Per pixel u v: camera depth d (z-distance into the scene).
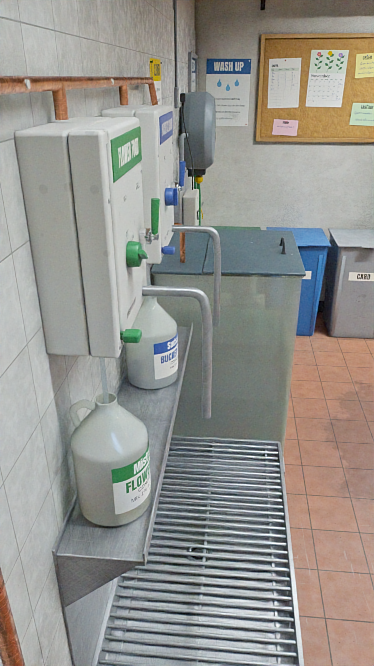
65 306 0.841
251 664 1.261
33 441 0.844
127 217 0.903
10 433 0.753
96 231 0.777
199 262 1.938
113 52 1.261
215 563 1.520
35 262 0.810
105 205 0.759
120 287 0.870
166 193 1.341
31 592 0.861
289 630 1.336
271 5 3.235
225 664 1.329
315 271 3.514
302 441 2.679
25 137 0.724
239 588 1.527
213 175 3.744
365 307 3.609
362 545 2.083
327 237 3.872
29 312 0.806
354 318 3.659
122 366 1.509
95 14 1.097
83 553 0.959
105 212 0.763
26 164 0.741
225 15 3.282
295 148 3.606
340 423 2.817
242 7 3.254
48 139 0.722
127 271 0.921
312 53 3.321
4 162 0.700
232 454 2.063
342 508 2.262
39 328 0.850
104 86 1.084
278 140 3.572
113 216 0.809
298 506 2.273
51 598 0.963
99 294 0.825
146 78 1.531
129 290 0.945
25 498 0.819
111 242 0.794
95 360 1.207
